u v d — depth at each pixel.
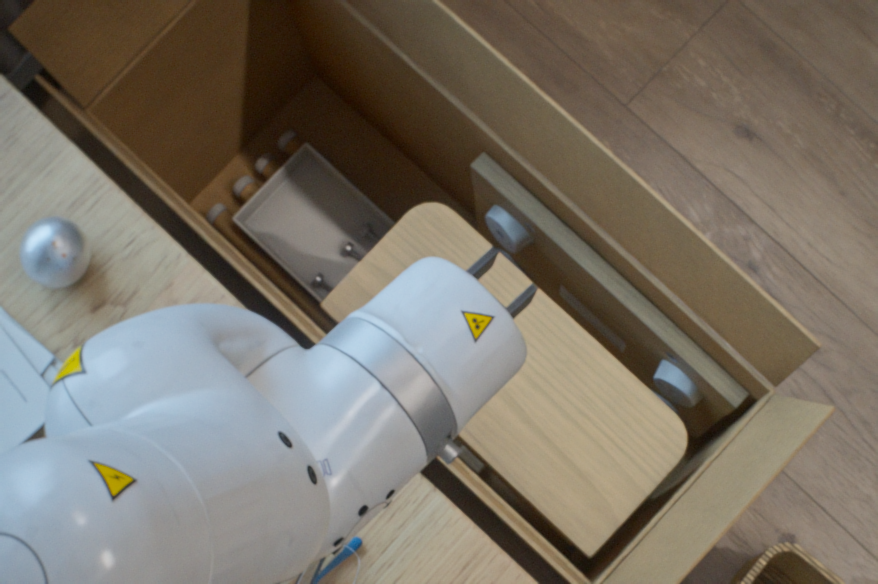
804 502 1.578
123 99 1.280
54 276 0.813
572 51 1.624
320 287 1.565
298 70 1.568
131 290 0.845
